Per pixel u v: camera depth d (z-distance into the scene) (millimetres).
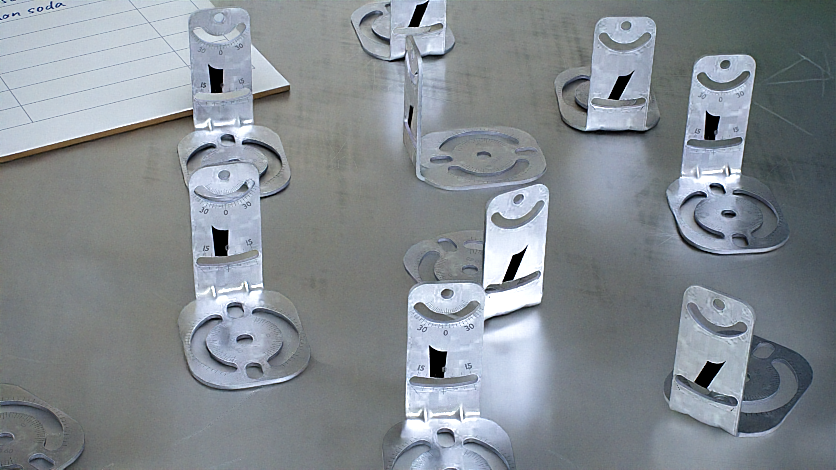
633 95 818
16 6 912
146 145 815
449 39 898
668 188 791
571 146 822
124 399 670
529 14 926
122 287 727
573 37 907
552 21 920
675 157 817
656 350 701
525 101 854
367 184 793
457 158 808
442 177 795
